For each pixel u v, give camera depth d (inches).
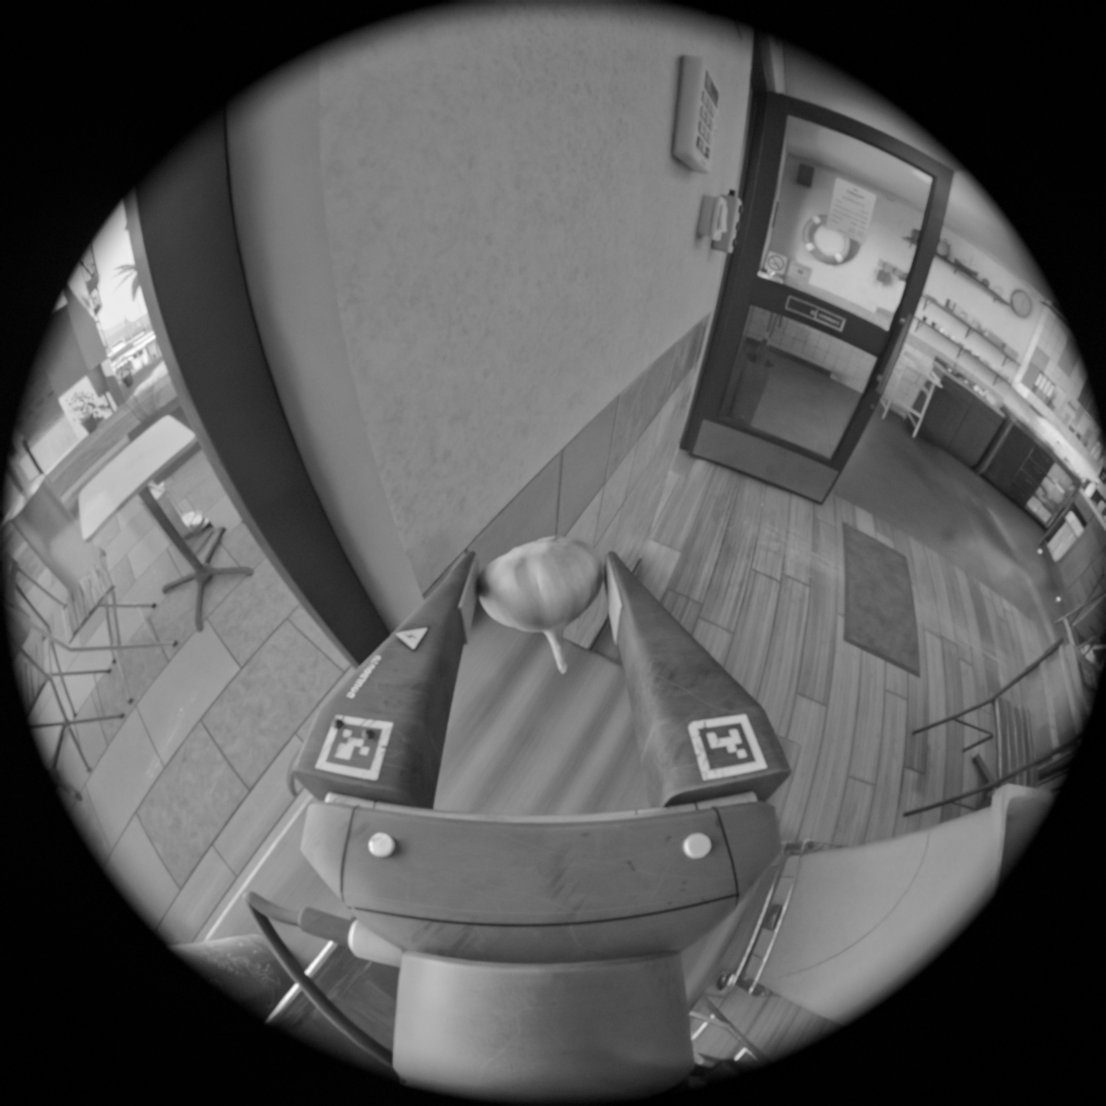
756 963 20.64
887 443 109.70
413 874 2.19
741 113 15.79
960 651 52.19
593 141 6.65
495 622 11.84
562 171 6.59
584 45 3.75
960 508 88.80
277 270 4.37
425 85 2.72
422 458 7.87
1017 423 81.60
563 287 9.50
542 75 3.94
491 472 10.74
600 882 2.23
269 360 6.35
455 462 9.01
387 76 2.19
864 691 48.73
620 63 4.91
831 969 12.21
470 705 10.03
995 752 23.52
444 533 9.86
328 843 2.31
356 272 4.32
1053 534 74.55
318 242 3.67
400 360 6.07
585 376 13.65
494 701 10.17
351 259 4.10
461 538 10.74
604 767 9.08
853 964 10.82
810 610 59.53
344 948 2.73
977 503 93.88
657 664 4.56
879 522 77.54
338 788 3.06
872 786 37.98
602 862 2.39
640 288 14.58
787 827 36.22
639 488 34.54
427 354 6.58
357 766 3.10
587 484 19.53
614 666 11.06
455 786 8.51
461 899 2.06
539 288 8.59
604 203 8.85
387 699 3.92
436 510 9.13
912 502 85.87
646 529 54.00
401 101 2.72
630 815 3.15
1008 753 22.03
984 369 90.68
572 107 5.23
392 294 5.14
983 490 102.87
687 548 67.63
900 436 117.40
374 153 3.15
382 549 9.36
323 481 8.69
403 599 11.15
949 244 67.84
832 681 50.36
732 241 22.75
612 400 17.61
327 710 3.65
